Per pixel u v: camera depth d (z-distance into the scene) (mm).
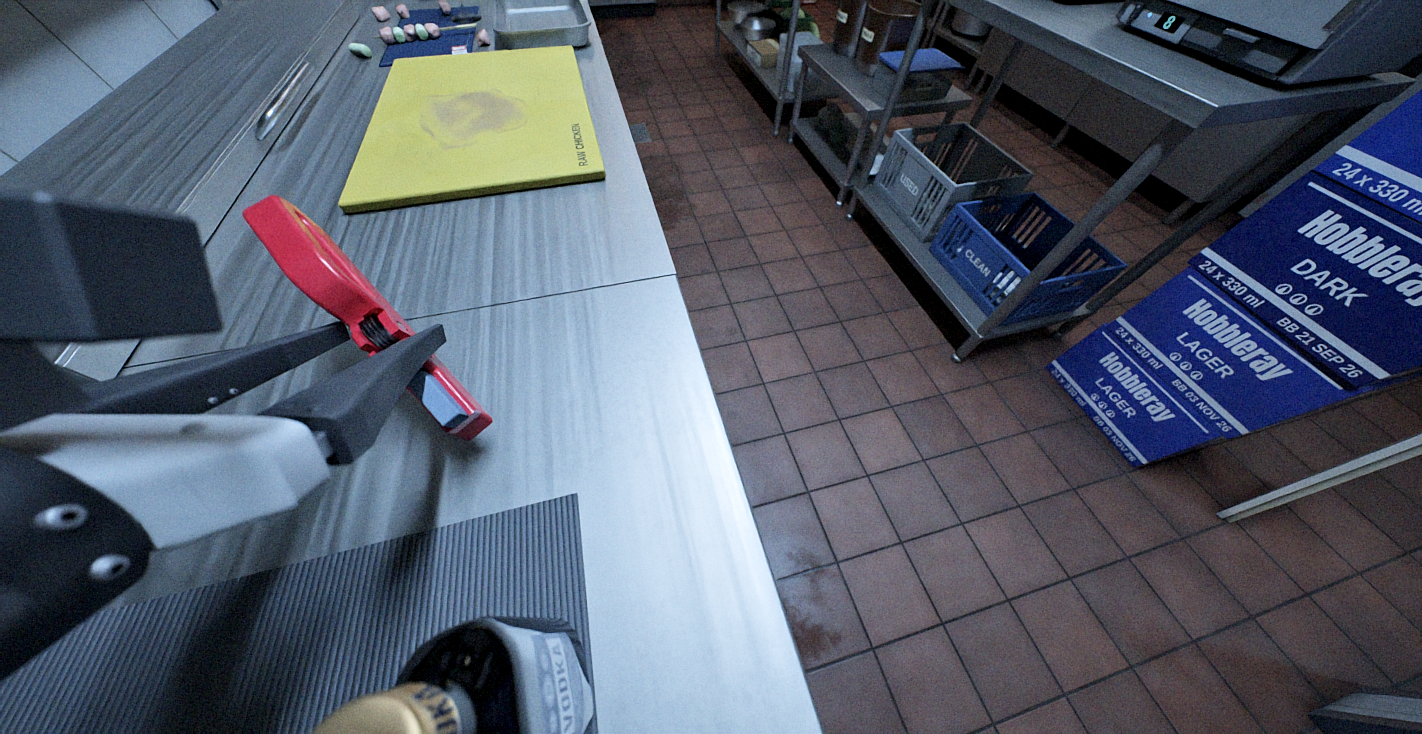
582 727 174
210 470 115
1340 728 841
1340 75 722
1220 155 1668
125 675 201
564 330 337
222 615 216
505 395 300
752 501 1128
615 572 234
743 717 198
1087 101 2071
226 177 424
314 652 208
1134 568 1048
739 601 227
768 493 1142
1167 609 996
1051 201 2001
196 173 403
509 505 255
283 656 207
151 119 464
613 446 279
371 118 513
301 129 521
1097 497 1153
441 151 470
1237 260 915
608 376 312
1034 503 1140
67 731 189
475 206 433
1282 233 846
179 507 113
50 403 105
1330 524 1122
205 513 117
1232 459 1228
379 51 675
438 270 376
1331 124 845
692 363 320
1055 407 1322
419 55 662
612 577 233
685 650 213
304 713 194
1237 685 912
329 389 158
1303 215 816
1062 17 949
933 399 1330
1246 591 1022
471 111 528
